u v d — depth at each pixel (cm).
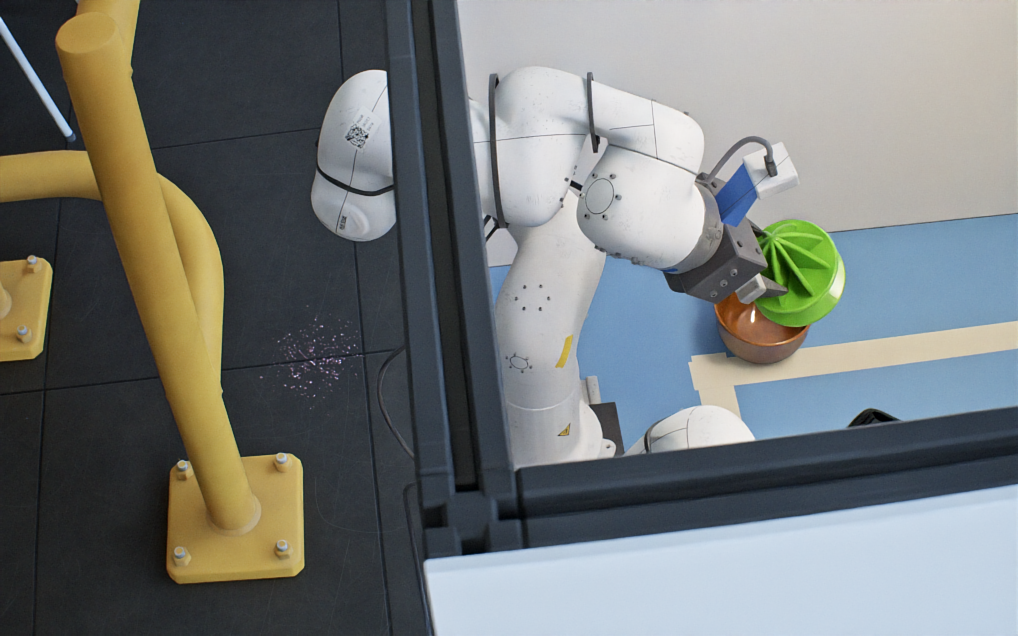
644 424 170.8
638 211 124.3
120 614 250.3
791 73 169.5
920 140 179.6
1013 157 183.8
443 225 55.8
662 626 49.7
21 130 327.2
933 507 47.1
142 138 195.0
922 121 177.4
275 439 274.4
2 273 295.5
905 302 181.9
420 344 51.4
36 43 346.3
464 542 46.9
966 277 184.4
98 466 270.0
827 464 48.6
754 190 129.3
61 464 270.1
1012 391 173.2
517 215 127.0
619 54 164.5
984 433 48.9
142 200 199.9
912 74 171.8
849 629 51.8
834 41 166.9
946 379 174.4
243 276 299.5
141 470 269.6
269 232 307.0
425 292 52.8
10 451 271.8
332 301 295.3
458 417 50.3
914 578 49.8
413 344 51.4
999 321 179.9
